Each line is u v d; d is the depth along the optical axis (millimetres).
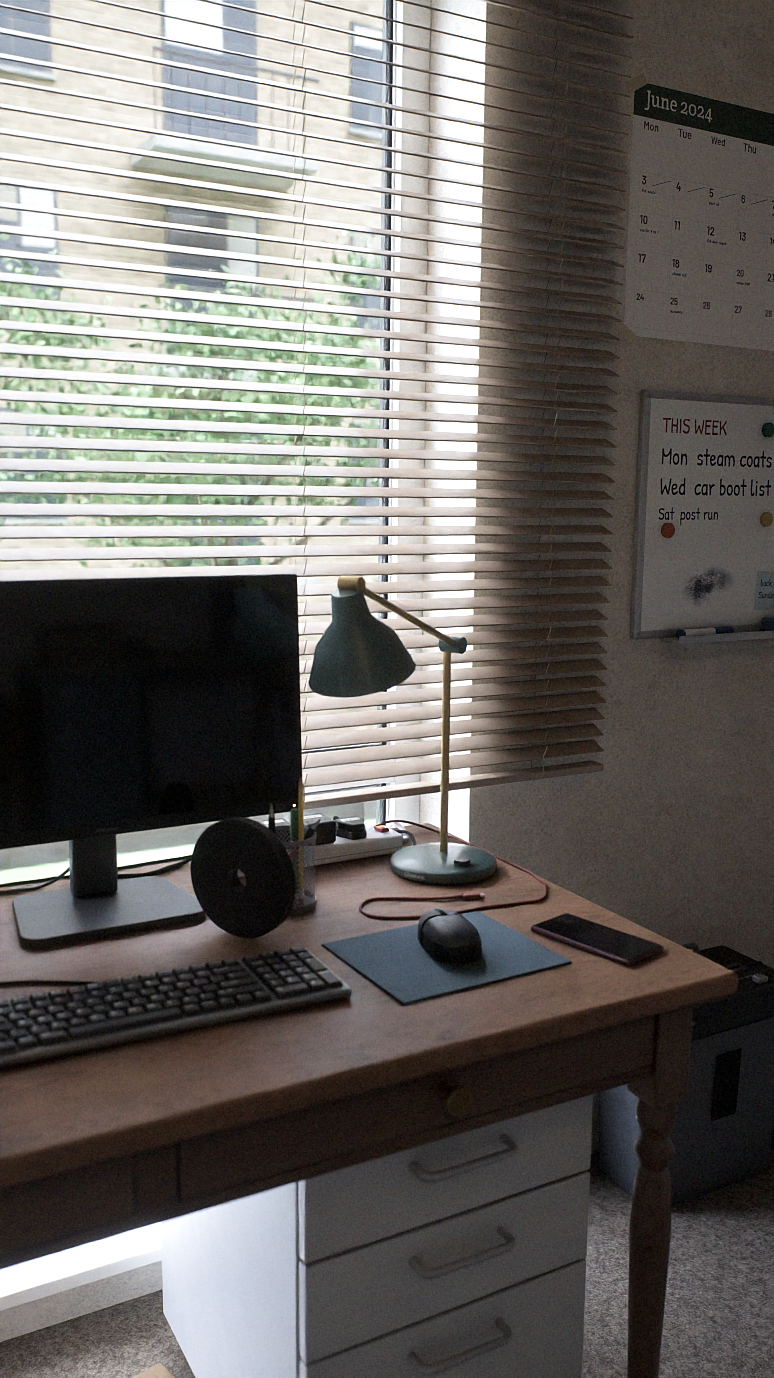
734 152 2078
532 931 1424
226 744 1498
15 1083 1045
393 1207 1270
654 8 1951
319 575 1753
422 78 1949
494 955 1343
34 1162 937
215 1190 1067
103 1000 1183
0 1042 1083
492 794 2031
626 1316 1807
